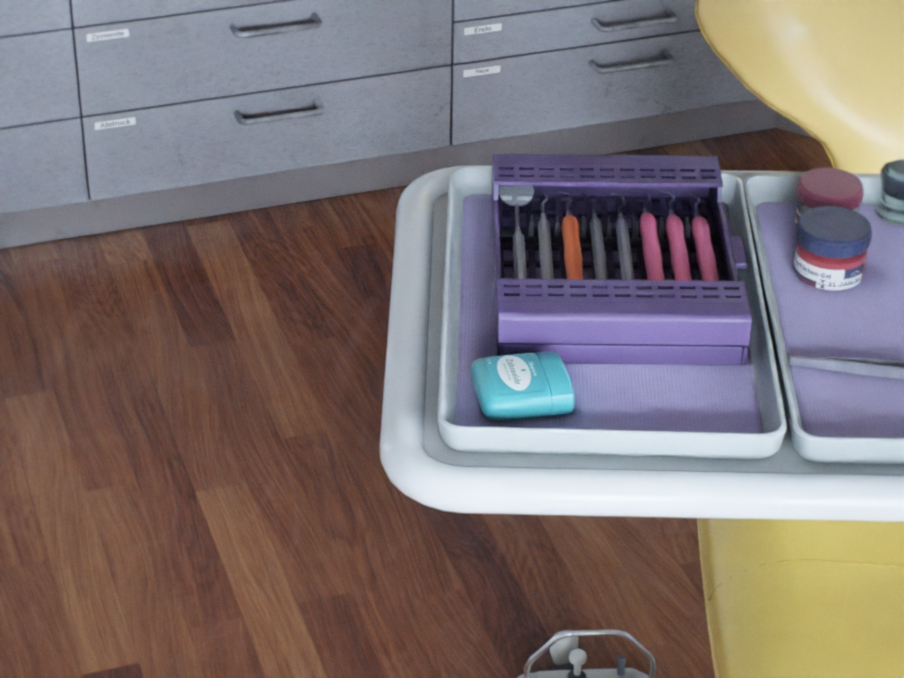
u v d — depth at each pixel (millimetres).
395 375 1204
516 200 1344
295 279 3286
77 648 2592
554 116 3498
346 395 3035
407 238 1325
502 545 2764
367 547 2757
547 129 3507
